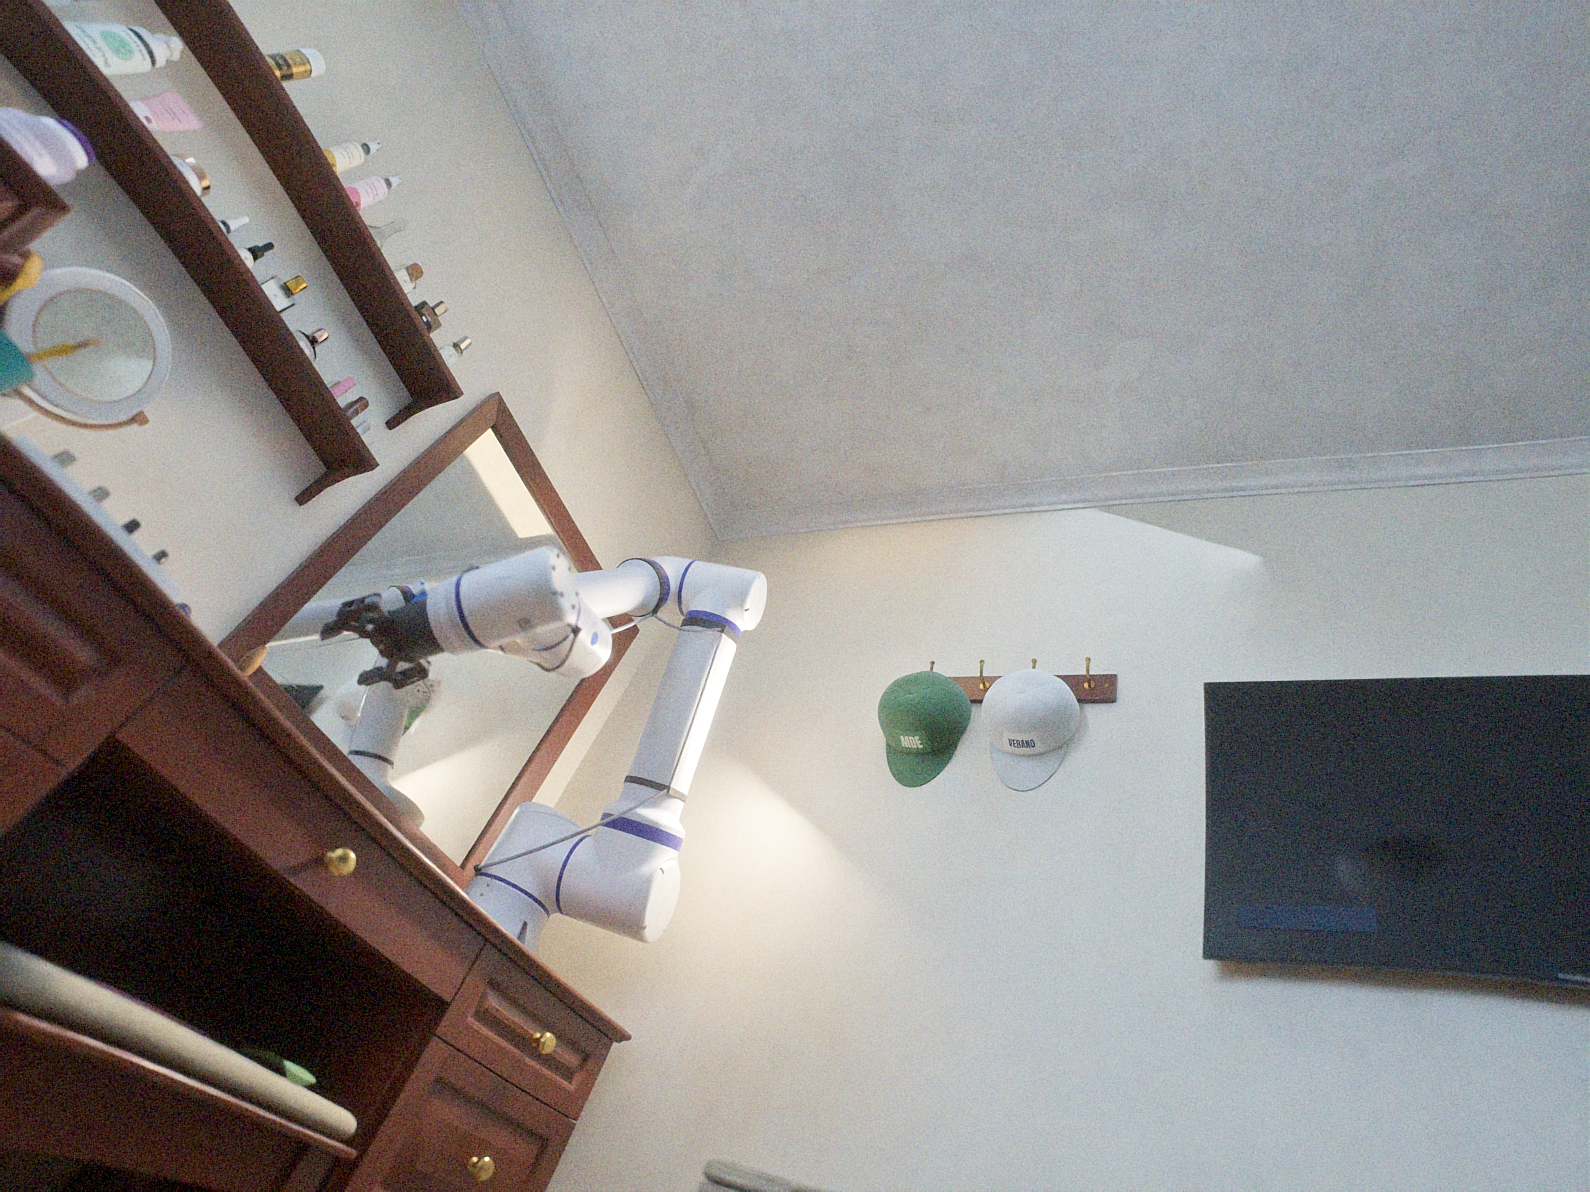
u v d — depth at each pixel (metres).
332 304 1.344
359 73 1.365
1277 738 1.280
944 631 1.877
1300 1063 0.948
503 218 1.729
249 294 1.098
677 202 1.865
